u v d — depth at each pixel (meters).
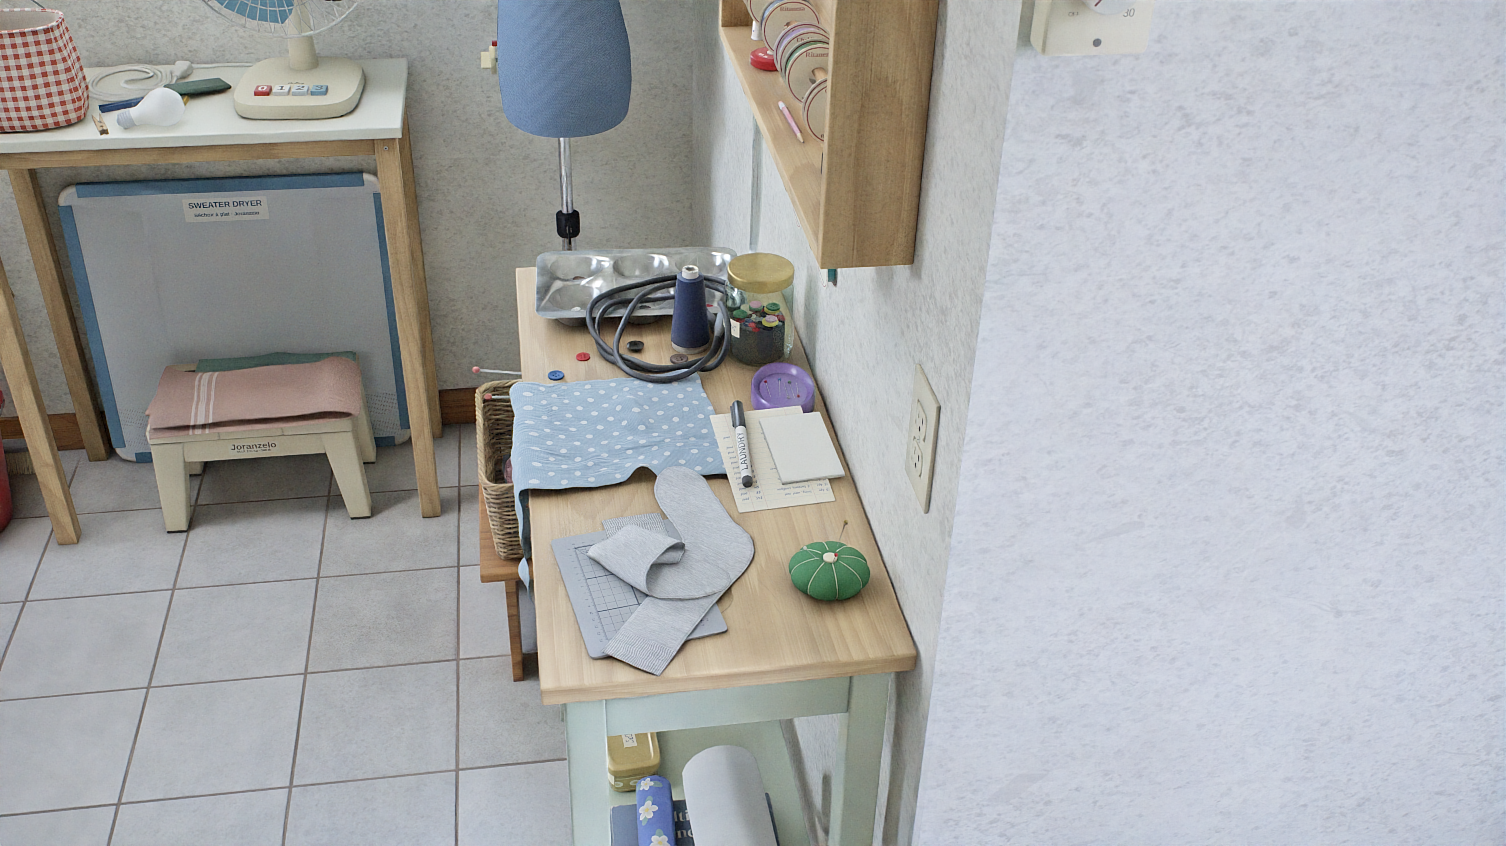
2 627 2.510
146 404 2.863
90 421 2.868
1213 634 1.331
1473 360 1.198
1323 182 1.079
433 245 2.838
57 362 2.850
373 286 2.820
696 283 1.731
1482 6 1.019
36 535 2.721
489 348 2.986
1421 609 1.357
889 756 1.499
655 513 1.504
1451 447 1.249
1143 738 1.397
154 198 2.669
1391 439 1.232
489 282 2.902
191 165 2.673
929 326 1.239
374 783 2.239
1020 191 1.042
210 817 2.176
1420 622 1.367
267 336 2.835
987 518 1.210
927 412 1.245
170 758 2.271
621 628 1.353
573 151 2.776
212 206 2.693
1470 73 1.047
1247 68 1.017
